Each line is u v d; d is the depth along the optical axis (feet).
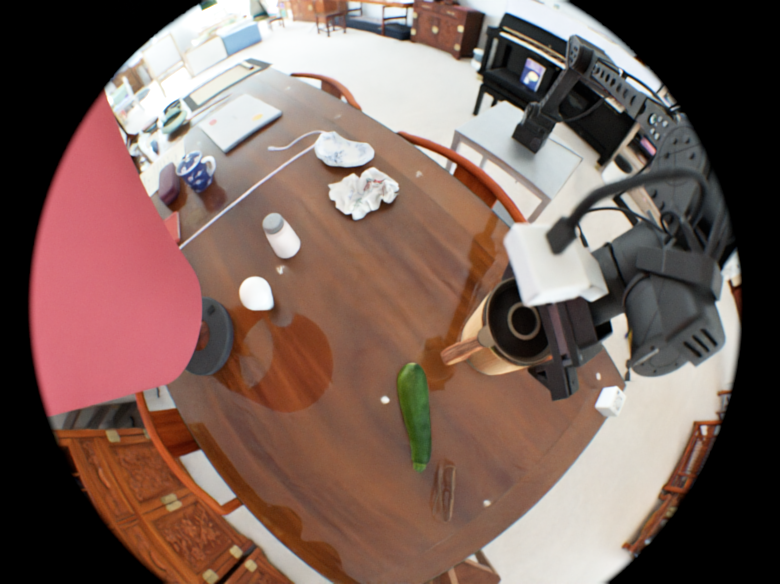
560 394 0.617
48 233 0.197
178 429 1.924
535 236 0.394
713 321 0.194
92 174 0.300
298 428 1.635
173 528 2.102
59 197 0.204
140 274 0.635
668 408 3.947
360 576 1.298
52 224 0.203
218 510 1.446
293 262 1.920
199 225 2.022
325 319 1.819
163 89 7.515
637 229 0.439
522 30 4.057
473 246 1.961
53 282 0.239
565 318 0.611
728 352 4.186
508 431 1.628
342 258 1.928
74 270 0.308
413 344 1.782
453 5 4.931
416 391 1.520
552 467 1.533
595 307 0.561
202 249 1.959
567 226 0.333
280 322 1.811
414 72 6.669
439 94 6.269
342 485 1.537
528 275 0.386
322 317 1.822
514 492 1.497
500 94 4.811
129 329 0.604
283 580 2.869
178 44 8.636
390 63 6.870
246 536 3.426
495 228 2.003
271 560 3.284
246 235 1.982
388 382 1.721
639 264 0.393
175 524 2.213
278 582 2.745
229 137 2.220
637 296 0.395
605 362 1.731
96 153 0.293
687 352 0.259
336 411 1.670
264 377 1.715
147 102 7.767
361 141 2.230
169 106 2.693
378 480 1.551
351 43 7.586
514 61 5.517
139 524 1.563
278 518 1.437
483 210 2.043
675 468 3.288
